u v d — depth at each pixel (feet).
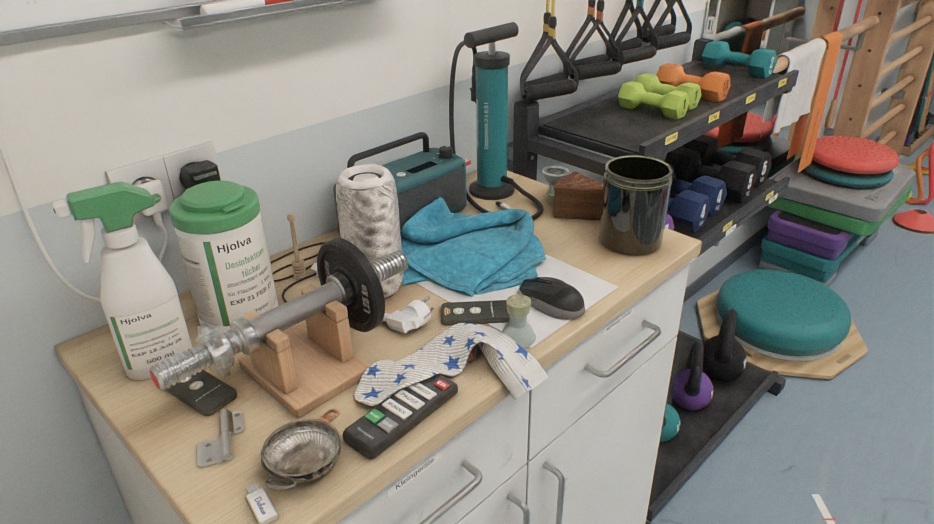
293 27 3.407
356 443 2.481
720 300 7.871
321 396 2.705
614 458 4.140
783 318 7.383
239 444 2.545
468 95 4.478
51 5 2.607
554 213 4.098
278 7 3.052
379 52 3.840
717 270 8.981
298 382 2.766
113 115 2.940
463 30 4.245
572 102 5.348
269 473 2.320
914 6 11.499
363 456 2.486
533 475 3.410
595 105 5.104
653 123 4.742
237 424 2.624
